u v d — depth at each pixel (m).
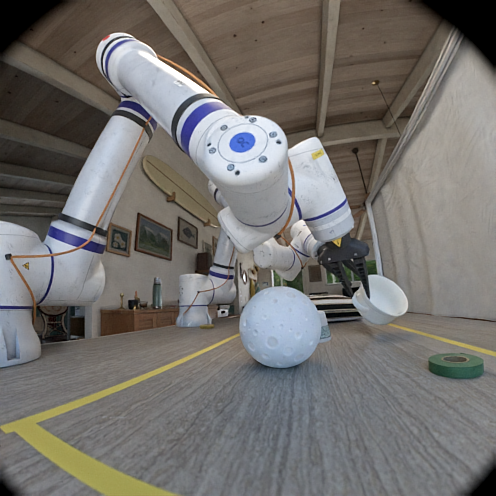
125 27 1.146
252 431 0.161
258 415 0.188
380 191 1.225
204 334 0.776
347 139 3.147
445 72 0.441
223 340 0.635
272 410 0.197
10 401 0.164
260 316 0.318
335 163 3.998
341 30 1.365
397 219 1.066
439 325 0.521
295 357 0.308
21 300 0.327
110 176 0.482
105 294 1.752
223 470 0.114
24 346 0.308
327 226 0.384
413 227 0.897
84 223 0.458
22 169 2.628
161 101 0.274
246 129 0.213
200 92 0.260
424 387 0.191
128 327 1.538
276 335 0.300
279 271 0.867
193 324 1.033
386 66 1.769
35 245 0.373
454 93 0.439
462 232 0.567
